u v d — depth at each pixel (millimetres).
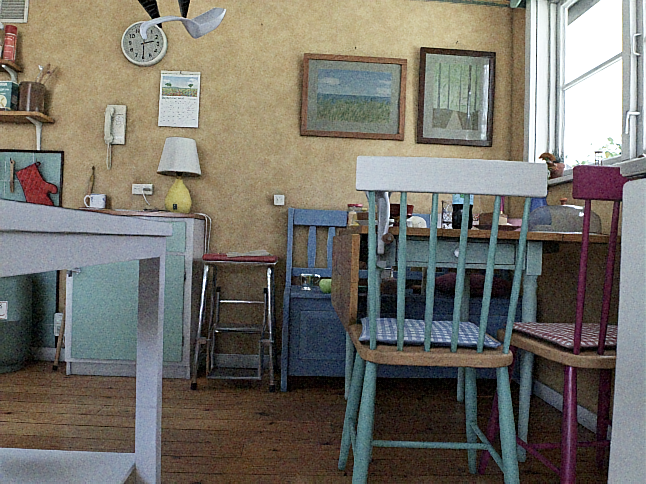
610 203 1836
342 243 1787
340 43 2717
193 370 2261
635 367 818
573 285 2075
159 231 941
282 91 2701
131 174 2659
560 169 2241
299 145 2707
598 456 1530
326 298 2288
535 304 1583
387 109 2716
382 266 1495
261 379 2474
